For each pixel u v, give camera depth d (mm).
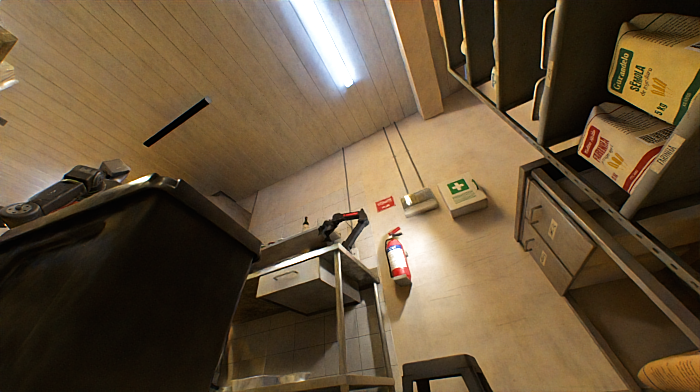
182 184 373
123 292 280
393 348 1523
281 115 2836
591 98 869
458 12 1455
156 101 2593
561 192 913
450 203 1806
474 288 1508
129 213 335
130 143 2951
